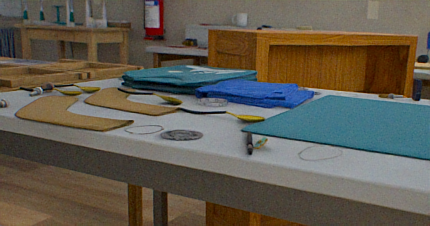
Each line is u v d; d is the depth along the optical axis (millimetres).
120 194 2604
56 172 2925
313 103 1148
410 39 2007
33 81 1313
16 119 898
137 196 1790
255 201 740
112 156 859
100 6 4045
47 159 941
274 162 673
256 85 1236
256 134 835
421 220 629
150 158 767
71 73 1429
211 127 876
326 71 2099
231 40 1663
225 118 960
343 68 2159
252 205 744
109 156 863
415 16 2933
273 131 840
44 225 2189
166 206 1761
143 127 855
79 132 829
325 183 637
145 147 767
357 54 2193
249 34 1566
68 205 2428
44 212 2332
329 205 685
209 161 716
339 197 634
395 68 2111
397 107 1140
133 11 3899
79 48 4253
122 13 3954
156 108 1014
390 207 604
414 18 2938
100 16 4067
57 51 4218
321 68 2077
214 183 769
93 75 1488
